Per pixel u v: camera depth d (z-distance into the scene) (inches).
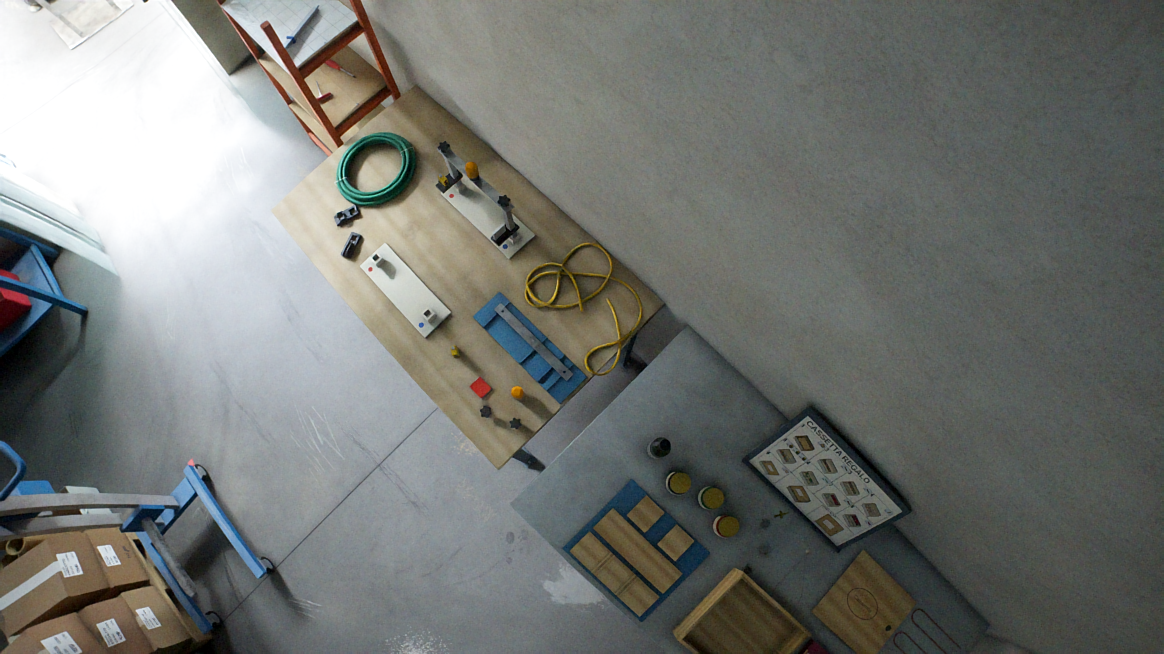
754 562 68.14
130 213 120.66
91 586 79.88
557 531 69.72
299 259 115.79
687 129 43.53
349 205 81.72
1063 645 51.14
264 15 75.40
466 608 97.66
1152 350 22.16
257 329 111.91
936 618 64.66
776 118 34.73
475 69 65.28
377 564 99.75
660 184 53.78
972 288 30.57
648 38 38.13
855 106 28.59
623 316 76.73
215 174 122.37
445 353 75.76
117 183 123.35
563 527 69.84
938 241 30.58
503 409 73.77
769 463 68.97
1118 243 20.17
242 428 106.48
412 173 82.28
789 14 27.11
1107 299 22.31
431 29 65.18
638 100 45.53
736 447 72.05
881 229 34.32
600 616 97.11
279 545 100.38
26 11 141.97
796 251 44.37
